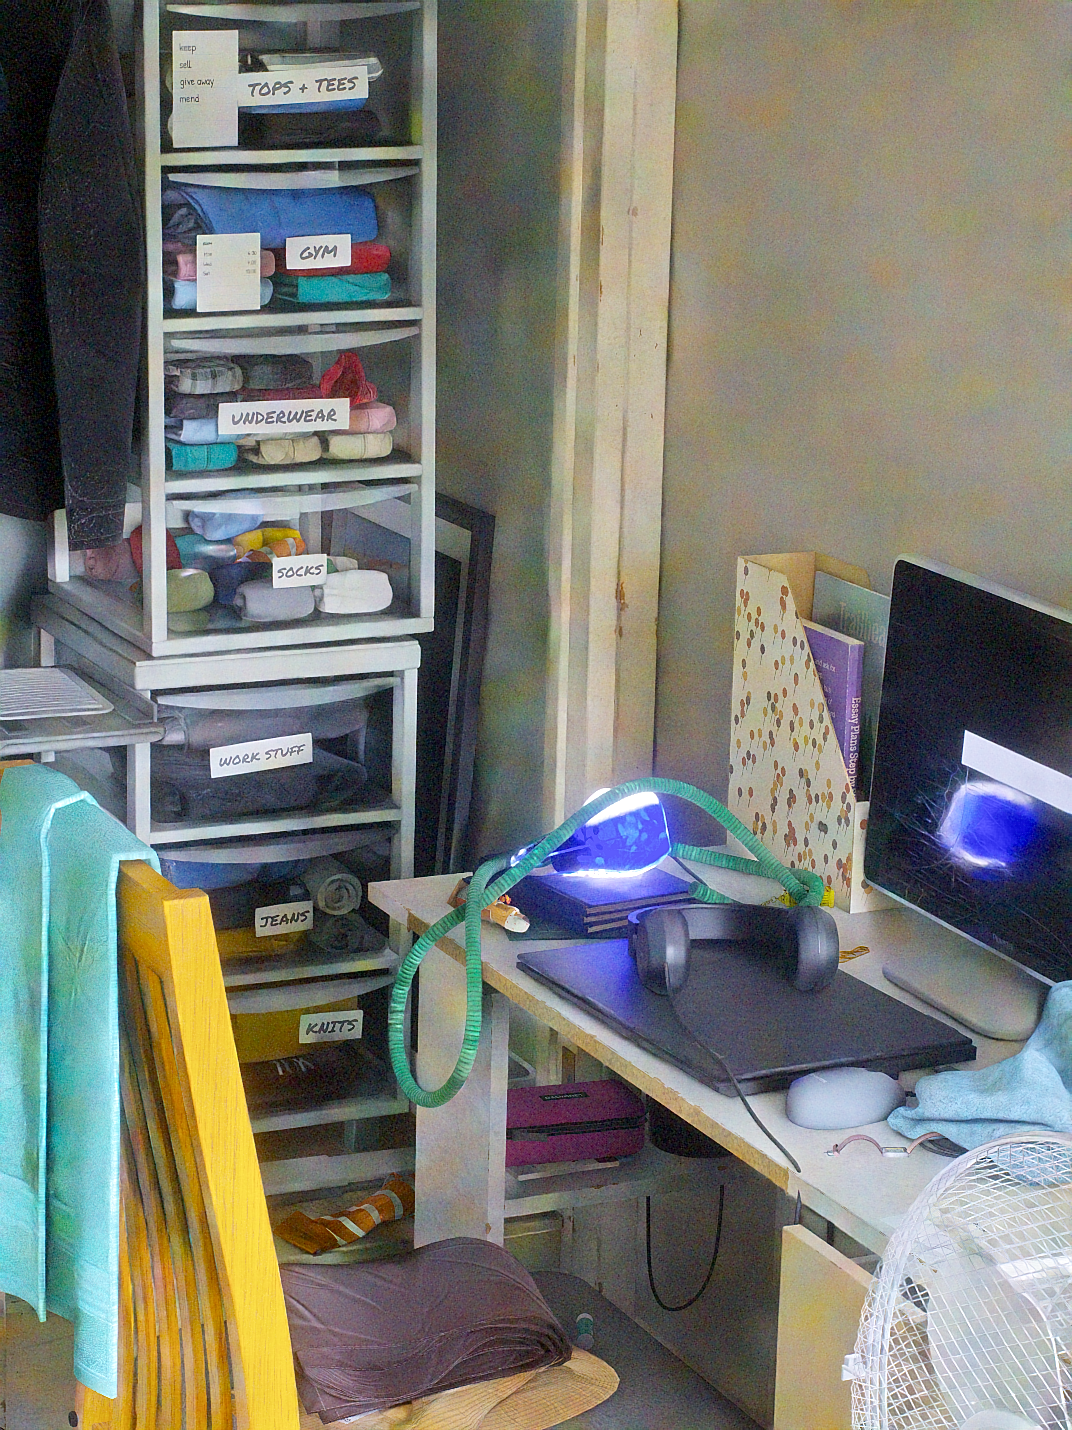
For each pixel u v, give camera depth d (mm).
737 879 3520
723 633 3851
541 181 4079
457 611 4345
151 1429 3016
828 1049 2960
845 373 3574
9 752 3304
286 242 3988
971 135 3332
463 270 4293
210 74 3912
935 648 3256
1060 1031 2852
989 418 3341
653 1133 3527
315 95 3965
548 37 4034
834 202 3568
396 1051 3323
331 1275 3008
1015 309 3287
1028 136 3246
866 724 3509
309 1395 2917
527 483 4176
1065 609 3084
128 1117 2896
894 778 3327
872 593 3489
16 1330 3876
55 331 3827
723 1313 3976
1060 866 3071
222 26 4514
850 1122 2838
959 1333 2197
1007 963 3235
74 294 3836
